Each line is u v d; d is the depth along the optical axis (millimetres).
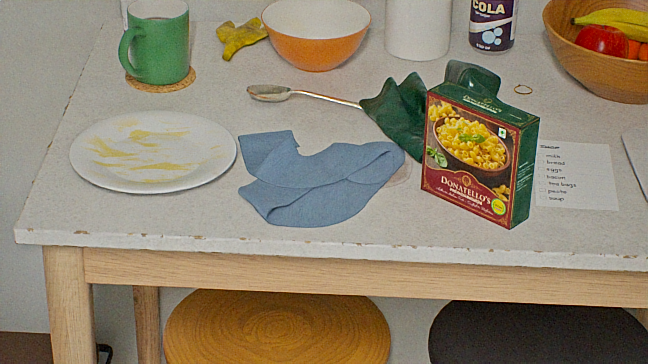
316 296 1988
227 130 1732
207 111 1816
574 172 1701
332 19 1975
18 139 2199
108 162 1682
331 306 1968
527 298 1621
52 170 1678
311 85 1887
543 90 1889
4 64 2134
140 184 1626
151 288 2245
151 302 2260
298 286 1627
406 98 1831
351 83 1894
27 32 2105
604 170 1707
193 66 1928
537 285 1611
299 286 1627
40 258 2312
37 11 2087
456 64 1848
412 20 1926
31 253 2308
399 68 1937
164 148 1715
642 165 1684
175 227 1576
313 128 1783
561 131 1791
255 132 1770
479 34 1963
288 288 1629
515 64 1956
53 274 1625
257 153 1718
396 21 1939
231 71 1918
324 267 1612
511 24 1957
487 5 1936
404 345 2367
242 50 1976
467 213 1615
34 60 2128
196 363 1851
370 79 1906
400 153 1727
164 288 2331
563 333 1926
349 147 1722
